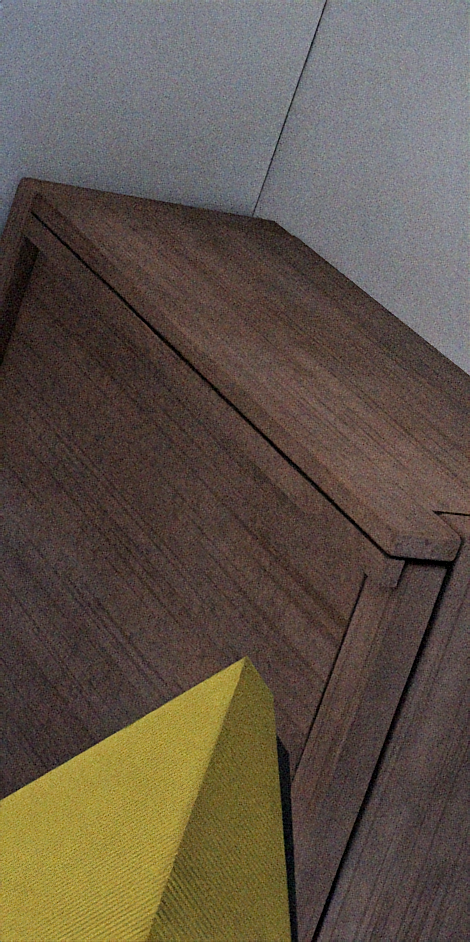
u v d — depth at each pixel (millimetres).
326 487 455
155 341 516
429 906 470
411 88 588
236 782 61
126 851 55
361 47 609
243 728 65
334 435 475
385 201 588
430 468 475
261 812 62
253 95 622
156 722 69
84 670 524
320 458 459
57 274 568
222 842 57
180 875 52
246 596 479
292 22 621
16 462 567
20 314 579
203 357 499
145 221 581
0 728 550
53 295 568
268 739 67
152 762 64
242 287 554
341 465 459
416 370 538
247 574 480
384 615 441
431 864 467
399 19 597
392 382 522
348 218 600
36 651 543
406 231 579
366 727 446
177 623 497
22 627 550
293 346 523
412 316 570
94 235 554
